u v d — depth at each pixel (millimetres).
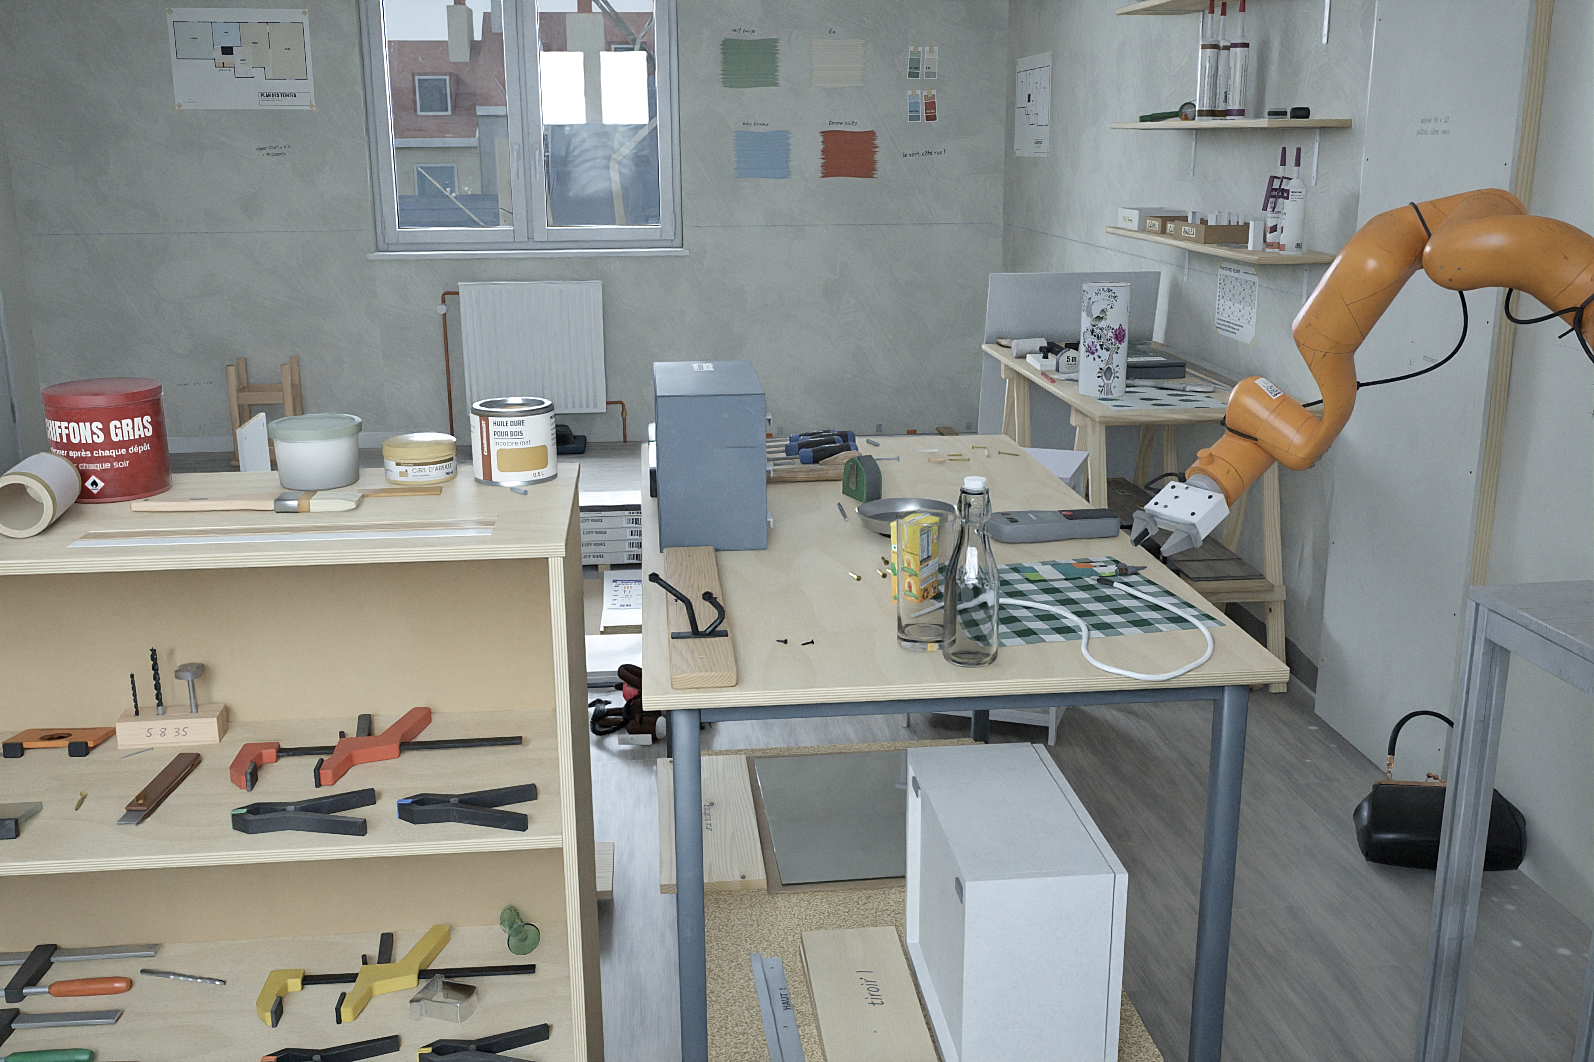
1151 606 1825
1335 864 2968
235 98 6519
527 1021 1797
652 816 3195
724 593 1889
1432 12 3072
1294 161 3856
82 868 1546
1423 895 2846
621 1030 2432
